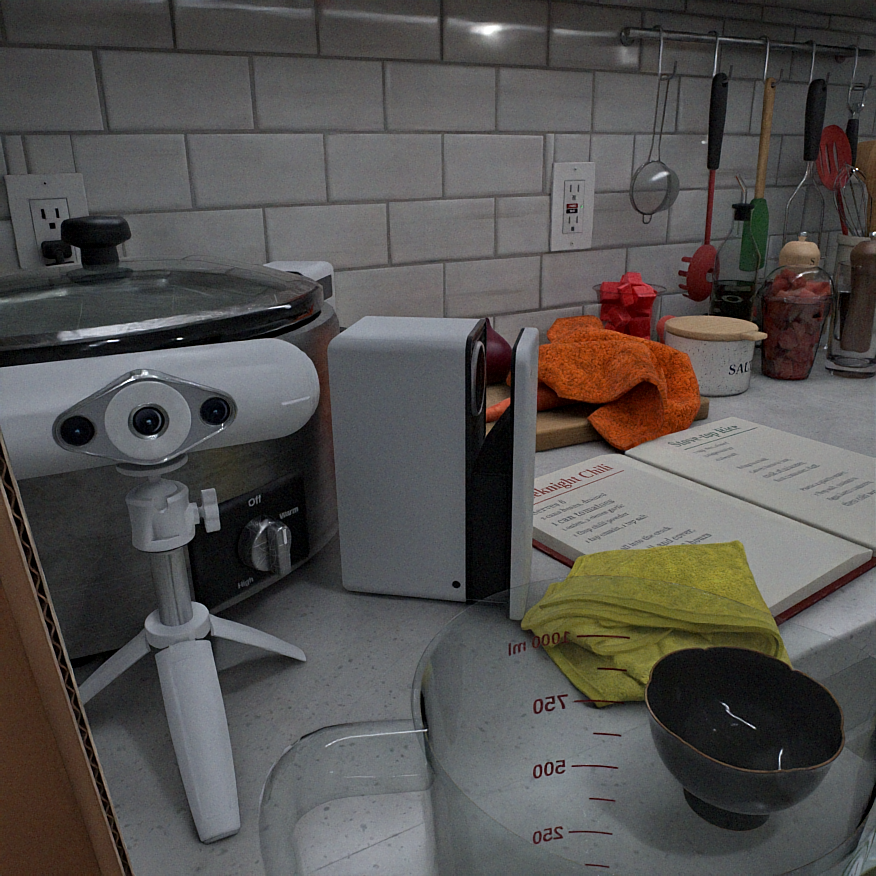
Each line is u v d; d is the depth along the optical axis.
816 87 1.092
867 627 0.475
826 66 1.179
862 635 0.474
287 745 0.384
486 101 0.926
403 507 0.483
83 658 0.446
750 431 0.771
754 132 1.149
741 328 0.919
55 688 0.086
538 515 0.598
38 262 0.745
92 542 0.410
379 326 0.474
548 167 0.995
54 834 0.151
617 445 0.749
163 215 0.792
